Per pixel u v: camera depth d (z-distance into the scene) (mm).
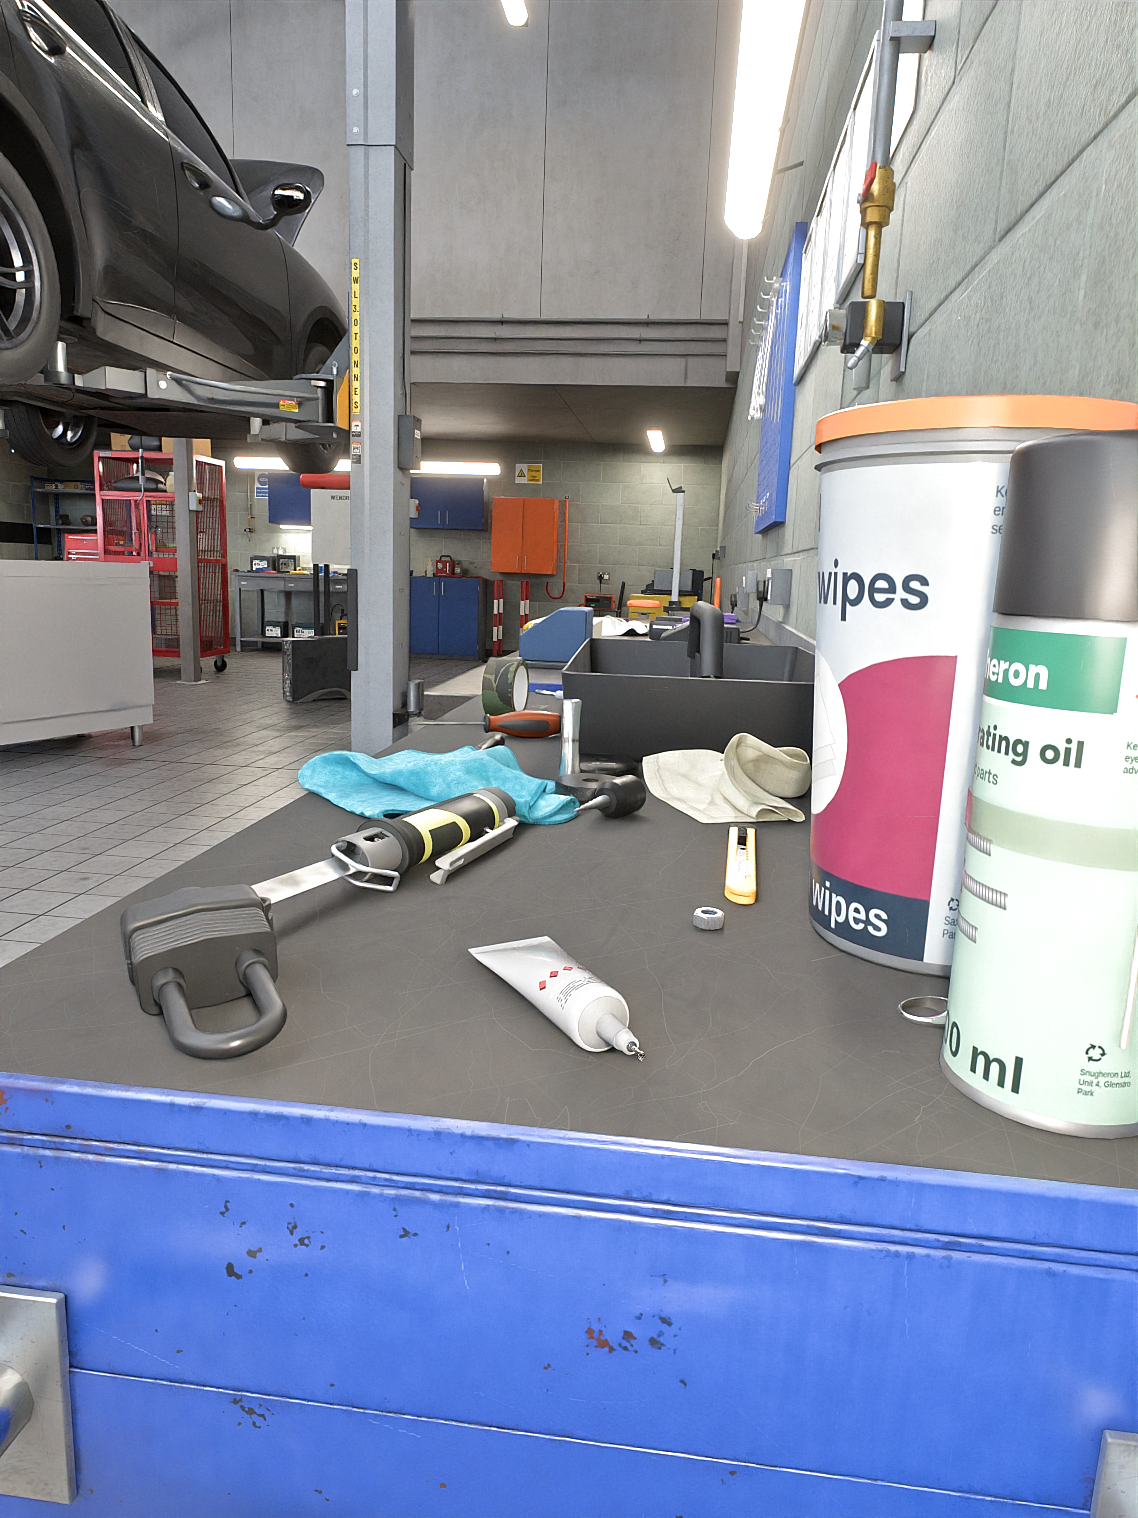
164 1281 280
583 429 9865
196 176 3959
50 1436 290
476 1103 295
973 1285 250
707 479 10812
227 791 4546
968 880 309
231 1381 283
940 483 360
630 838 592
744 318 6549
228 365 4337
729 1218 255
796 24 1829
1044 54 723
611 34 6996
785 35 1850
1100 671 267
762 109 2141
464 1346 272
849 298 1673
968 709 373
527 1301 267
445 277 7430
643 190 7151
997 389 791
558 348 7416
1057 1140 286
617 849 568
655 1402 267
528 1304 267
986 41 888
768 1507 267
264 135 7410
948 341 961
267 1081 303
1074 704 272
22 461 11292
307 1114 265
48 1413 289
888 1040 345
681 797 698
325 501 8150
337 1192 268
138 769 4937
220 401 3769
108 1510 296
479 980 382
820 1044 340
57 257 3195
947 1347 254
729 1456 267
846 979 396
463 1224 265
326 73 7278
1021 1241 246
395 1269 270
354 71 3937
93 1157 277
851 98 1792
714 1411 265
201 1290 279
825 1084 313
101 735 5809
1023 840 286
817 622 428
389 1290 271
